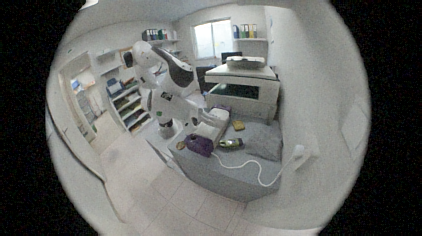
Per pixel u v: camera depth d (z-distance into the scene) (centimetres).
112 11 44.4
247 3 27.9
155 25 175.0
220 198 73.7
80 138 63.5
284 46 48.5
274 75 53.7
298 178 17.1
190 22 198.6
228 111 62.0
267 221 16.3
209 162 42.3
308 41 16.7
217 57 238.4
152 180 91.8
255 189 32.7
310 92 21.5
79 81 154.9
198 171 50.0
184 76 29.2
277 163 34.6
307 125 21.9
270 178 29.9
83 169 38.1
